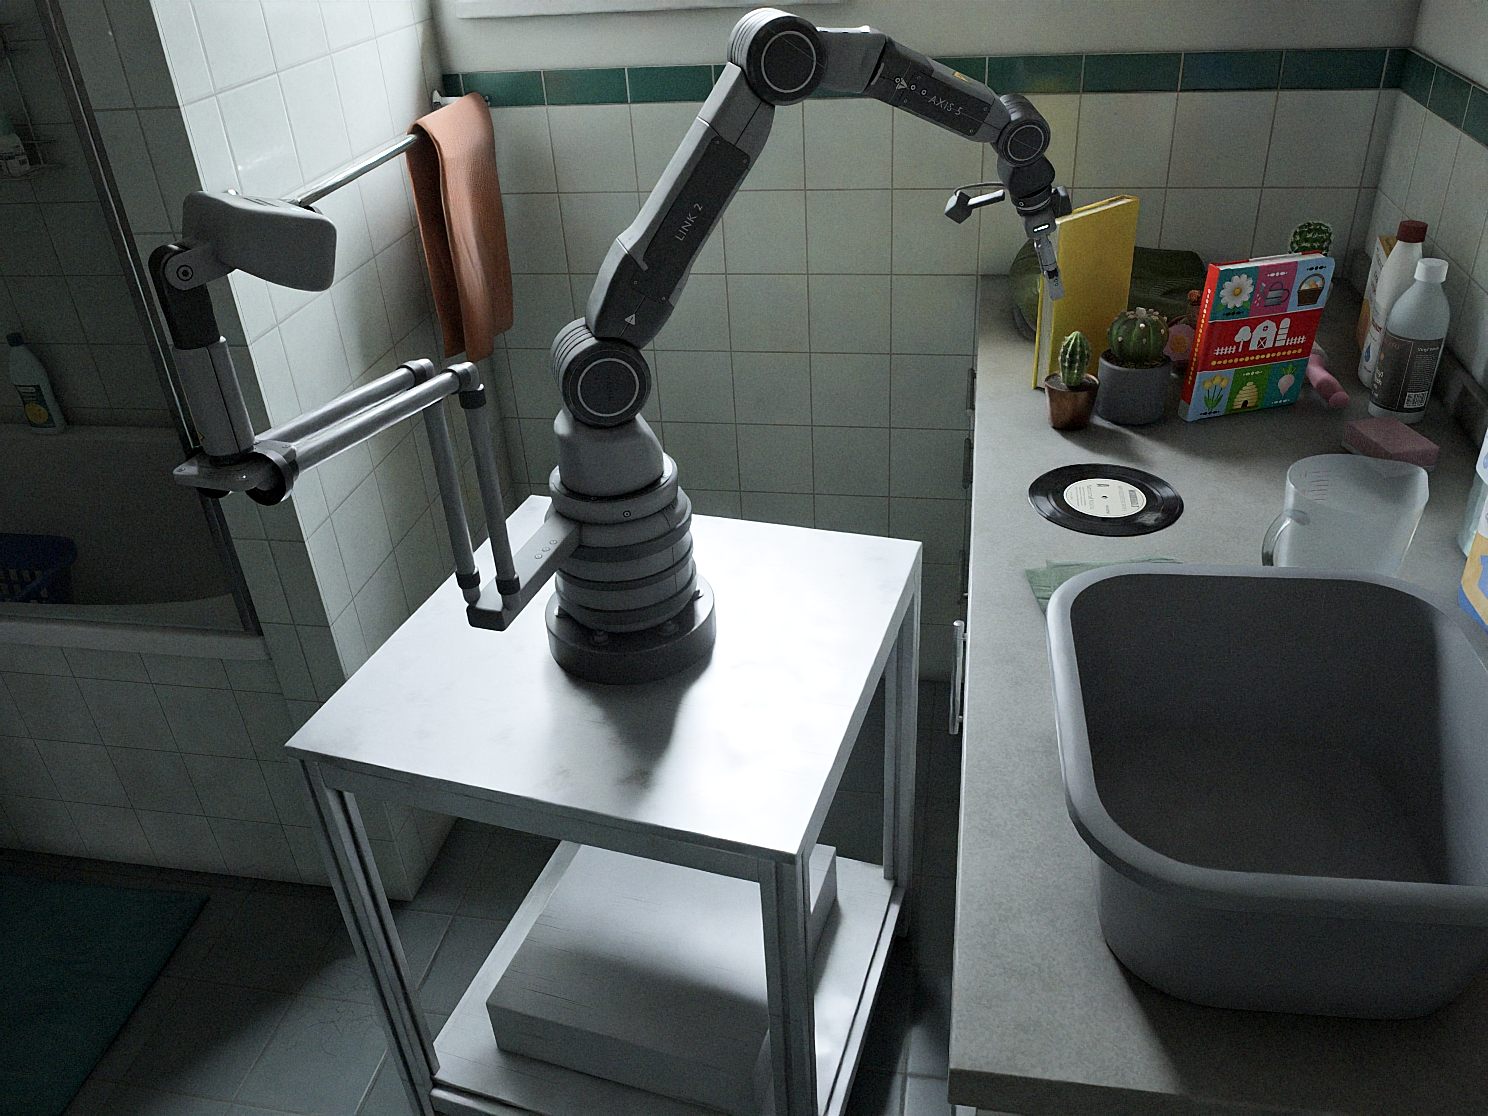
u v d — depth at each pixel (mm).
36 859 2226
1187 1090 724
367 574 1872
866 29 1141
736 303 2161
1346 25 1750
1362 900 654
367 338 1833
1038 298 1727
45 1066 1819
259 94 1522
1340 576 929
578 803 1178
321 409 892
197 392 736
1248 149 1861
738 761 1218
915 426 2226
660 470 1286
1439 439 1435
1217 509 1322
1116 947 802
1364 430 1397
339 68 1709
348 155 1748
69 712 2004
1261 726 987
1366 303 1674
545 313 2243
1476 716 821
